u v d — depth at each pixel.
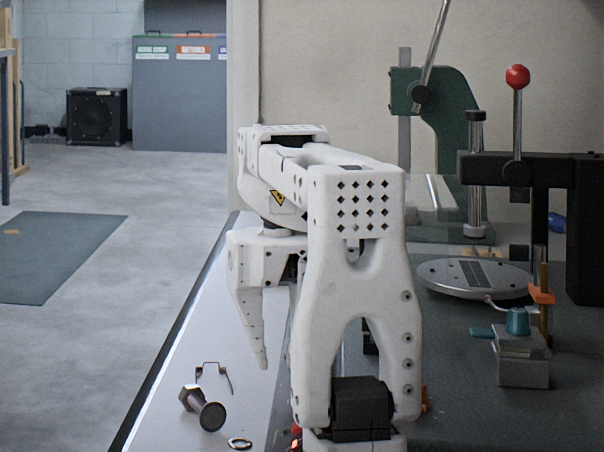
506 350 0.688
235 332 1.059
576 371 0.714
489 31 1.654
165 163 6.392
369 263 0.497
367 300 0.491
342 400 0.491
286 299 1.173
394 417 0.497
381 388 0.498
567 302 0.873
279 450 0.700
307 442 0.507
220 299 1.174
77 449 2.363
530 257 0.967
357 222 0.489
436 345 0.768
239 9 1.738
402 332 0.495
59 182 5.762
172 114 6.851
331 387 0.500
